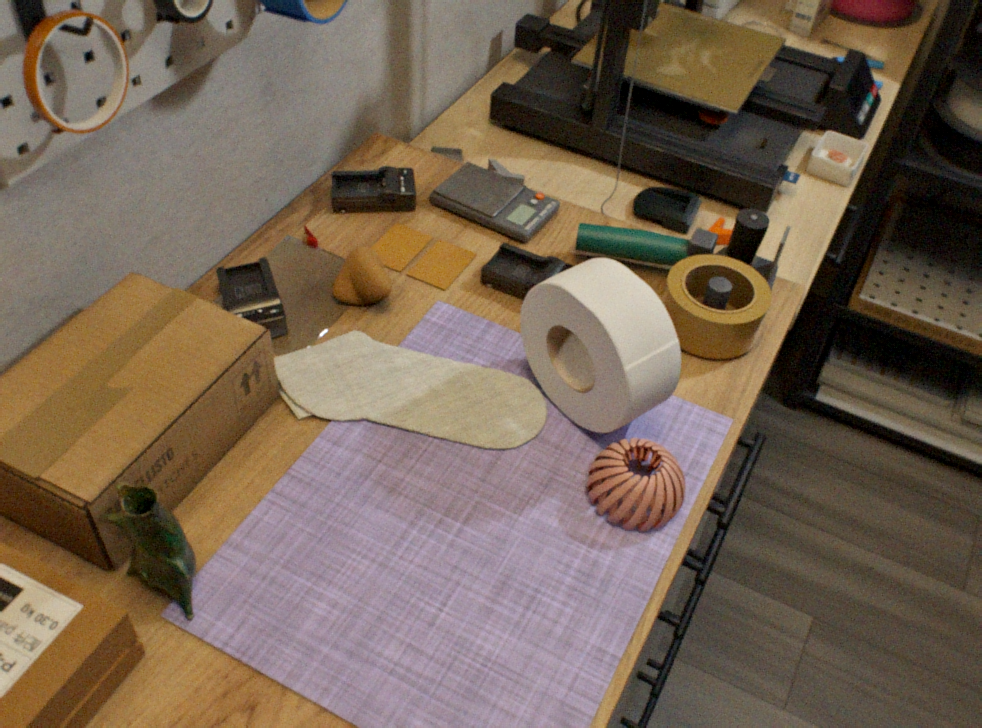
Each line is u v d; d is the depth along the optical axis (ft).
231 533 2.553
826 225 4.042
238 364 2.612
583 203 4.029
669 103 4.355
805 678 5.222
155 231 3.023
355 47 3.661
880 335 6.764
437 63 4.319
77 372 2.524
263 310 3.028
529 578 2.515
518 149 4.278
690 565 3.250
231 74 3.067
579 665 2.354
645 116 4.262
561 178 4.145
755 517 5.955
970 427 6.199
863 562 5.778
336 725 2.213
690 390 3.041
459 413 2.882
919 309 5.841
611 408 2.688
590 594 2.495
